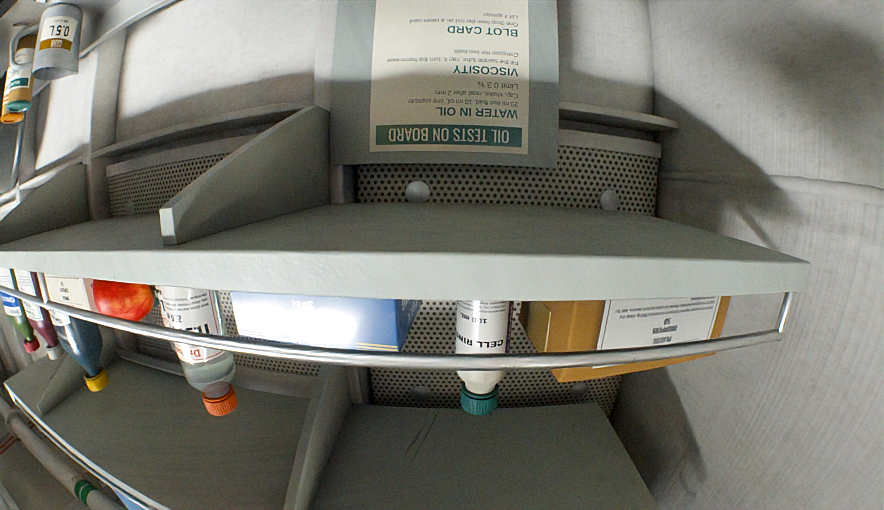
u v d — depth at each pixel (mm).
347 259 120
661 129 364
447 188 396
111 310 169
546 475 311
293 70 375
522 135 337
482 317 204
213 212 157
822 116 132
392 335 180
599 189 398
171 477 230
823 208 148
